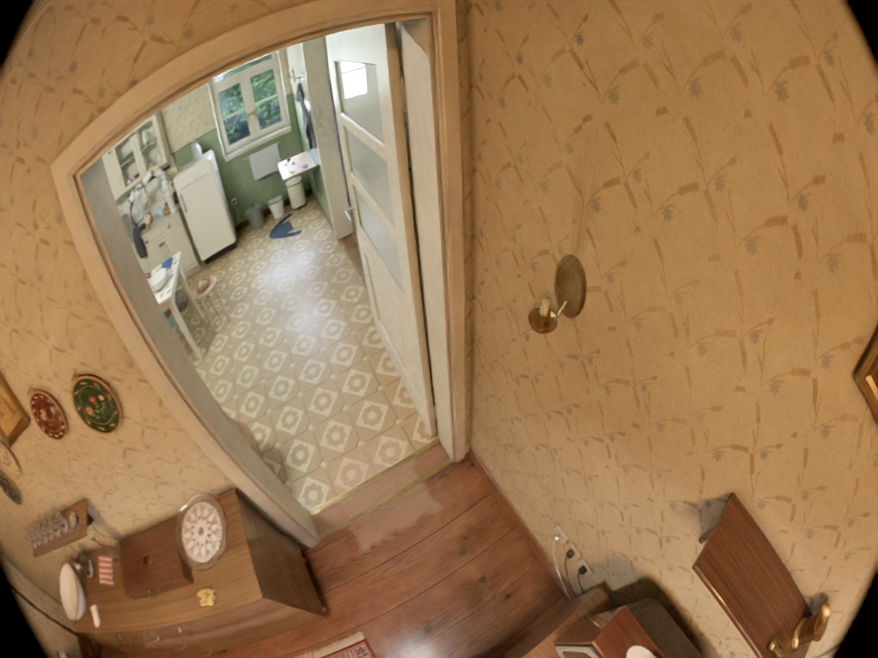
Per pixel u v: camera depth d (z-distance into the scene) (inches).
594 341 32.21
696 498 23.08
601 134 22.68
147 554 30.73
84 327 20.22
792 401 12.42
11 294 9.69
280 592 40.56
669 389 24.50
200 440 36.57
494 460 70.29
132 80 14.58
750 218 13.56
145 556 30.35
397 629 55.67
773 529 13.55
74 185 14.02
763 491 15.16
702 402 21.18
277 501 53.40
